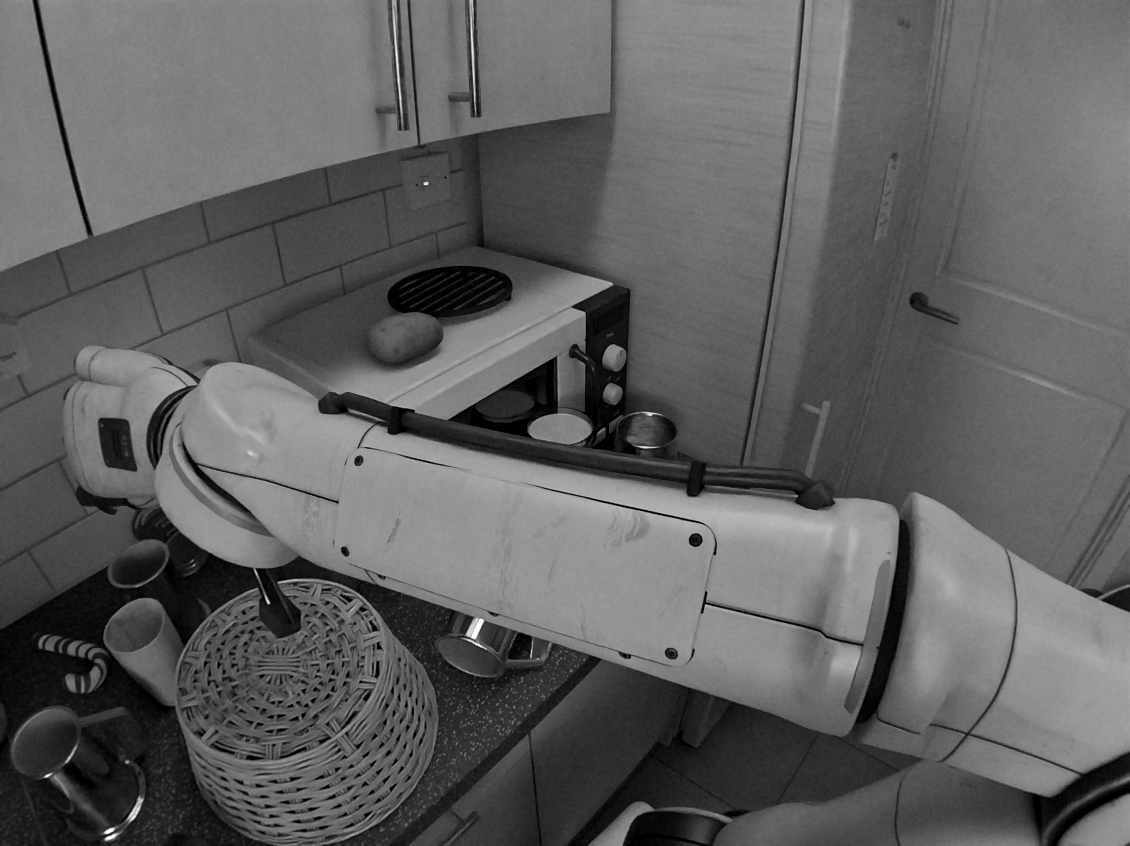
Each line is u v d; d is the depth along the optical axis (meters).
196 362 0.820
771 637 0.173
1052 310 1.263
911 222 1.392
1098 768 0.142
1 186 0.336
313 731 0.488
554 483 0.211
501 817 0.802
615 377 0.978
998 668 0.145
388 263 1.026
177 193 0.445
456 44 0.593
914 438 1.661
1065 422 1.335
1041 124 1.103
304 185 0.851
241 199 0.784
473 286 0.895
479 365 0.732
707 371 0.941
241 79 0.446
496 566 0.209
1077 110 1.035
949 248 1.384
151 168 0.420
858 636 0.156
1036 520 1.483
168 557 0.650
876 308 1.148
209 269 0.787
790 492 1.070
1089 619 0.152
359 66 0.523
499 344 0.777
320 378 0.712
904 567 0.163
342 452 0.240
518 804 0.831
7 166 0.334
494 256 1.044
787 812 0.314
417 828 0.540
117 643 0.580
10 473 0.647
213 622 0.588
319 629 0.584
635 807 0.612
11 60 0.307
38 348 0.635
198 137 0.439
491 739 0.609
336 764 0.493
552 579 0.201
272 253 0.854
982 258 1.332
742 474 0.194
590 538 0.198
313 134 0.518
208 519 0.254
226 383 0.269
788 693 0.171
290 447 0.248
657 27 0.736
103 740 0.567
